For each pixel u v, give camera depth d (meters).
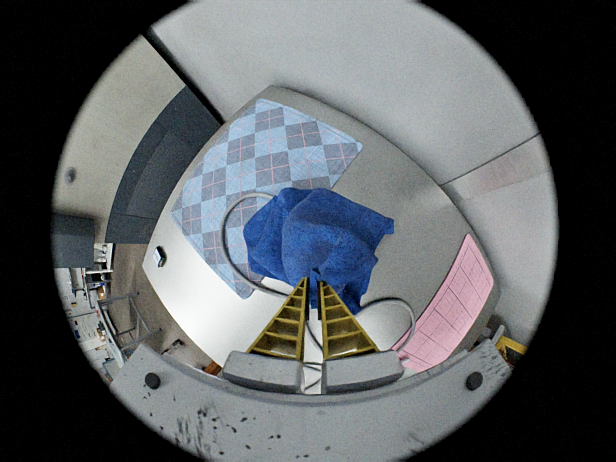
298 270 0.136
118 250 1.285
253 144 0.244
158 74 0.219
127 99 0.174
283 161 0.236
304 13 0.064
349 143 0.229
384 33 0.059
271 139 0.242
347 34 0.086
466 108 0.075
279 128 0.243
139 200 0.592
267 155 0.240
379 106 0.190
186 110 0.524
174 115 0.483
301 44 0.134
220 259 0.233
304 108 0.247
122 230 0.531
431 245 0.207
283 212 0.192
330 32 0.092
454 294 0.189
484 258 0.186
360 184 0.226
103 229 0.369
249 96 0.396
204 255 0.237
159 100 0.339
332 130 0.234
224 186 0.243
